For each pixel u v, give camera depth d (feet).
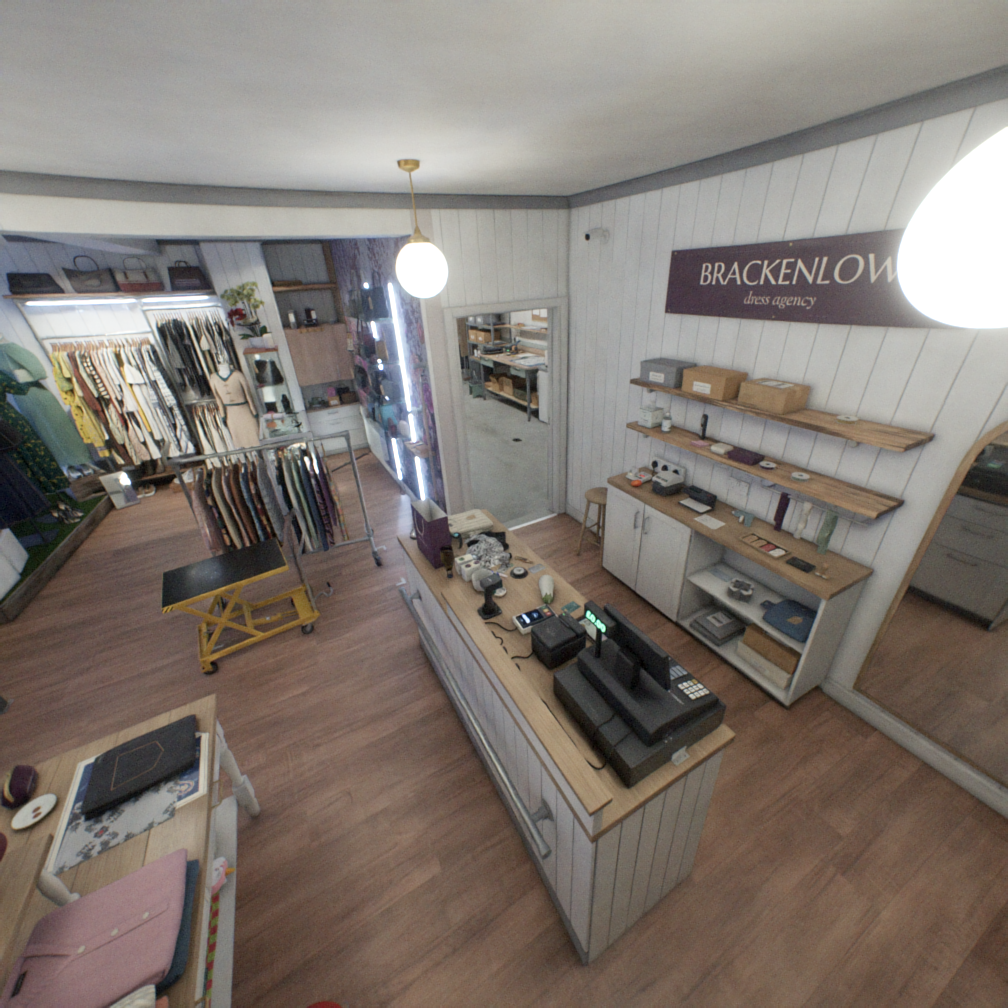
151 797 5.162
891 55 4.354
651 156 7.380
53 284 15.351
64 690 9.865
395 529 15.116
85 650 10.880
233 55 3.473
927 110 5.631
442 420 12.039
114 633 11.334
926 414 6.332
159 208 7.914
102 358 15.883
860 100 5.563
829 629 7.671
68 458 16.719
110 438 16.735
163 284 16.714
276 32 3.171
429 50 3.463
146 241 15.175
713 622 9.751
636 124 5.597
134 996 3.429
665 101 4.879
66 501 17.380
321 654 10.301
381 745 8.247
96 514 16.523
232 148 5.784
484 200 10.258
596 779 4.114
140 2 2.861
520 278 11.494
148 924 3.936
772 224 7.379
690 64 4.030
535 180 8.782
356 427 21.548
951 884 6.244
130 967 3.719
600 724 4.721
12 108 4.543
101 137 5.362
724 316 8.431
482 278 11.028
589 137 6.013
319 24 3.084
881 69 4.665
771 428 8.291
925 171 5.783
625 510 10.744
